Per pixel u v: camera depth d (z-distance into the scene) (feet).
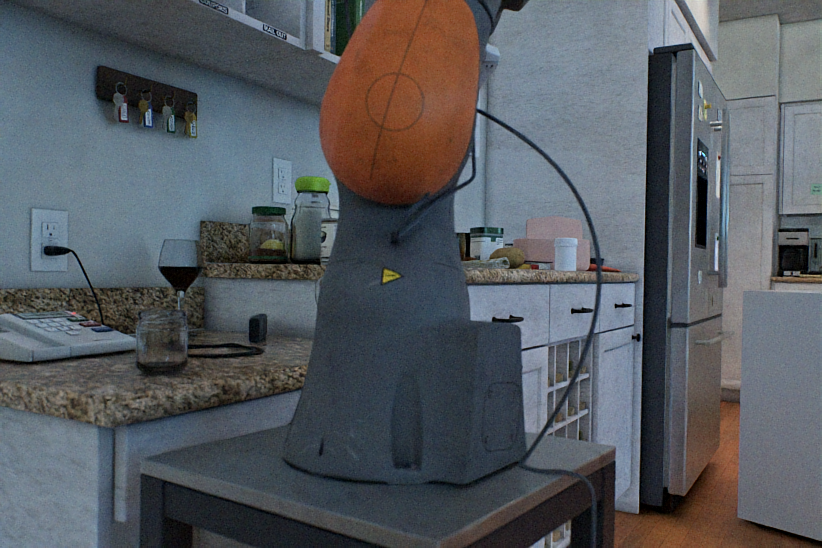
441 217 2.638
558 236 7.633
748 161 16.437
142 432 2.683
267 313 5.139
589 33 9.090
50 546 2.746
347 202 2.650
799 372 8.043
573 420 7.079
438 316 2.363
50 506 2.746
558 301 6.367
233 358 3.680
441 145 2.251
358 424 2.266
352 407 2.288
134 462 2.655
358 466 2.225
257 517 2.119
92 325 3.925
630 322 8.630
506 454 2.387
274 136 6.143
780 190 16.886
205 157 5.478
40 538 2.780
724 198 9.594
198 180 5.423
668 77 8.728
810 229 17.476
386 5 2.281
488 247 6.498
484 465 2.267
